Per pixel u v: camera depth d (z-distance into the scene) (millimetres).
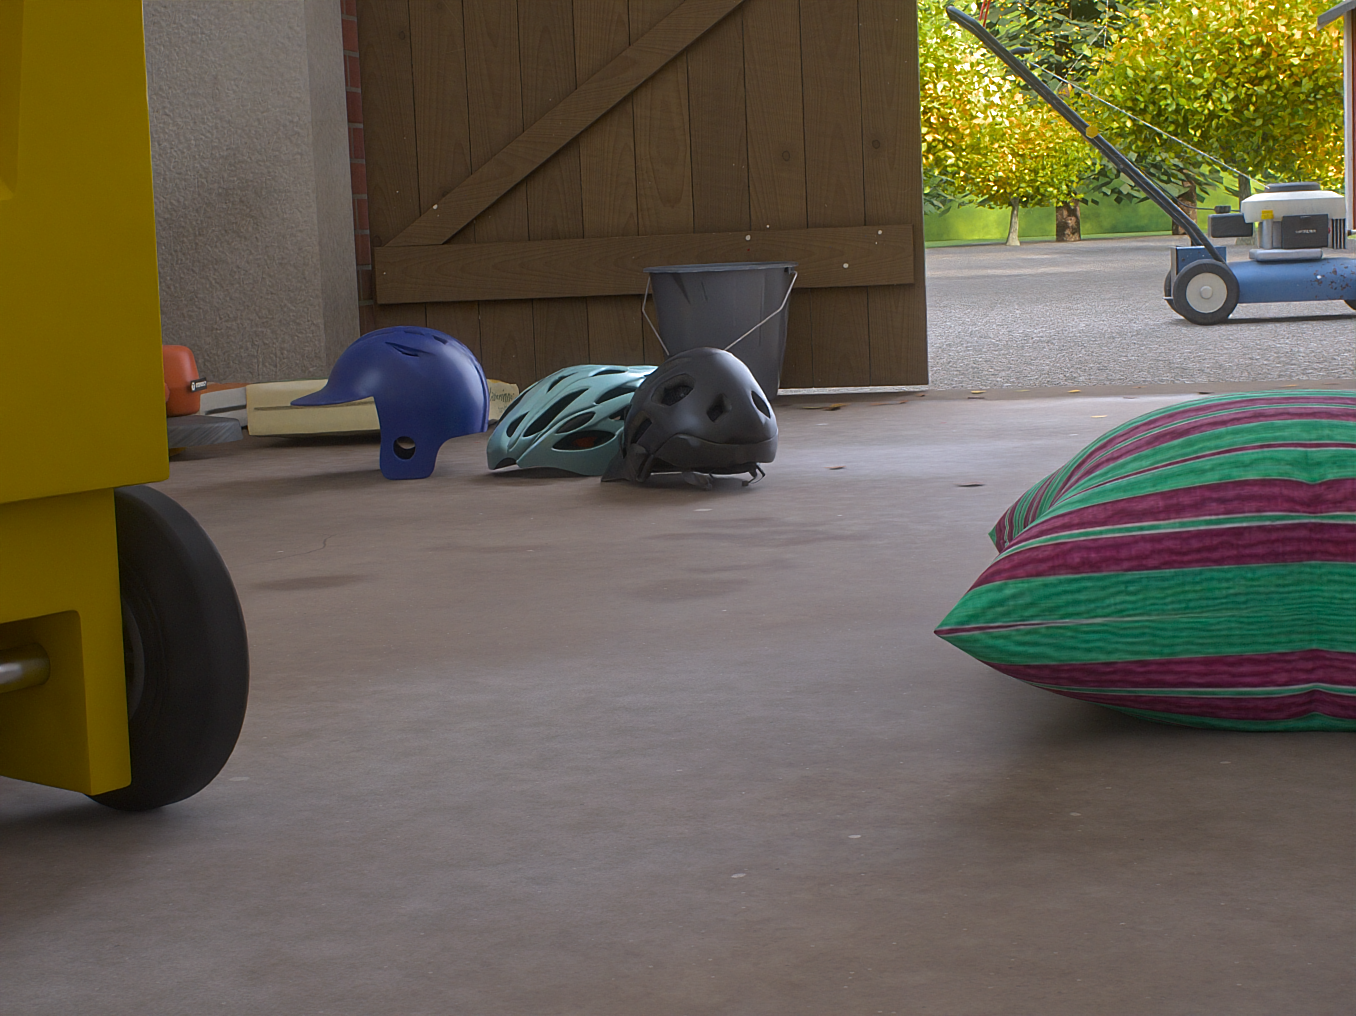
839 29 4611
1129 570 1418
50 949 1114
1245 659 1430
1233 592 1424
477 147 4811
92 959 1095
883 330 4666
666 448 2986
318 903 1173
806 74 4637
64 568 1295
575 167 4769
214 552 1336
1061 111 7336
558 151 4762
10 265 1220
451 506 2950
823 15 4615
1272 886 1130
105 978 1065
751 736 1519
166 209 4690
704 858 1226
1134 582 1419
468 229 4838
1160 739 1459
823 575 2218
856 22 4602
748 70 4663
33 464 1239
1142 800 1308
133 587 1335
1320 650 1434
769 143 4671
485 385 3387
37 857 1288
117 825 1353
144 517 1334
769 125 4667
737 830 1281
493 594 2188
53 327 1244
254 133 4626
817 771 1413
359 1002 1015
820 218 4667
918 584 2136
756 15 4645
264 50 4600
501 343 4852
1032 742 1466
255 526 2824
